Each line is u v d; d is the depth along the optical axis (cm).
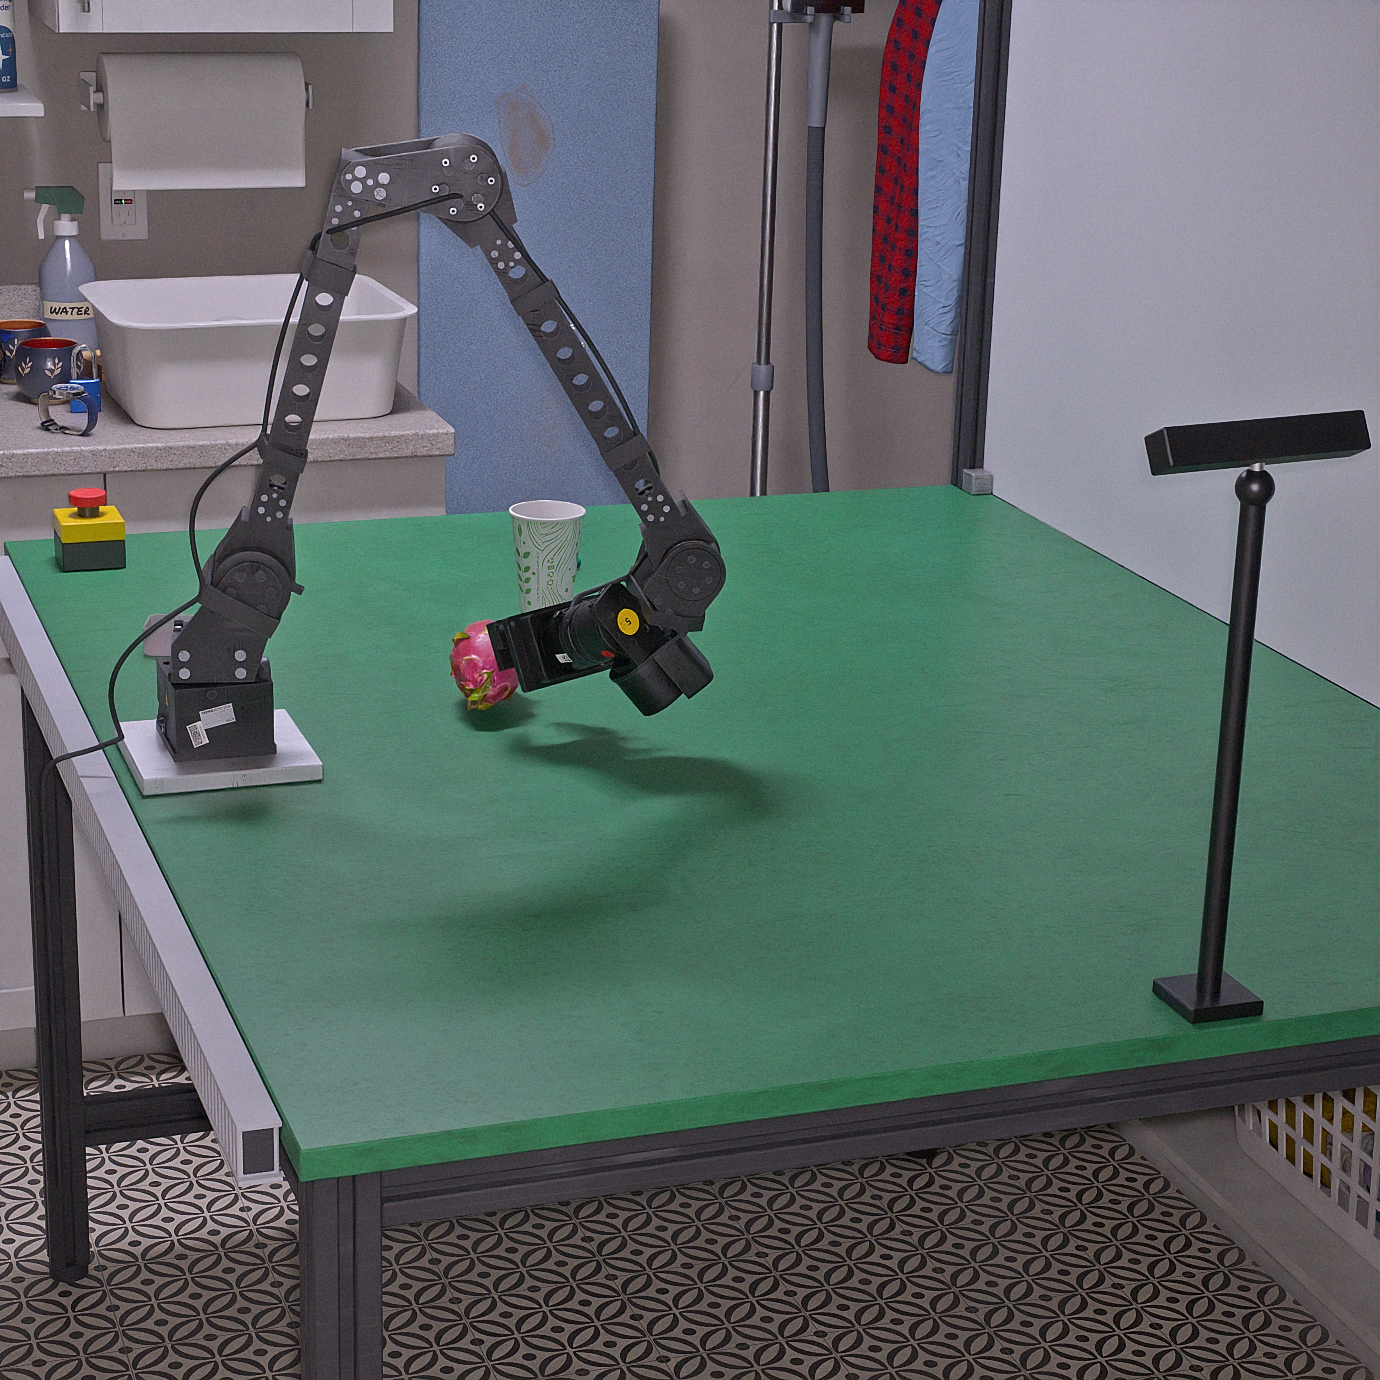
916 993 209.8
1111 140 319.2
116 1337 333.7
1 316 417.2
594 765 255.3
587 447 445.9
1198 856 238.1
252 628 245.9
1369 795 253.6
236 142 408.3
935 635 296.6
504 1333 337.0
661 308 453.1
